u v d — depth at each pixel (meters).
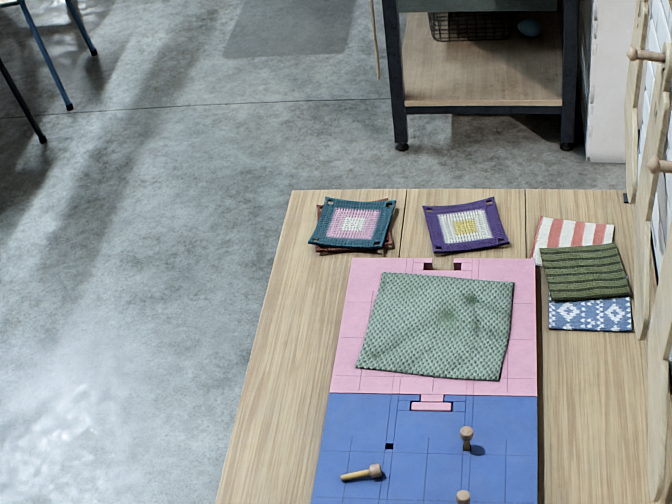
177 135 3.250
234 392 2.460
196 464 2.322
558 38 3.102
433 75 3.007
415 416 1.354
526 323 1.449
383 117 3.196
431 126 3.136
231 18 3.779
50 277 2.830
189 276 2.765
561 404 1.369
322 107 3.271
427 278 1.527
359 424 1.354
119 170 3.151
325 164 3.051
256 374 1.462
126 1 4.002
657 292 1.176
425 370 1.402
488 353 1.412
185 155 3.165
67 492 2.302
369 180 2.975
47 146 3.302
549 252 1.559
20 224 3.020
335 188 2.965
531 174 2.924
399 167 3.004
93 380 2.536
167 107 3.377
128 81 3.534
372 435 1.339
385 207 1.666
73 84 3.571
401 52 2.826
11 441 2.425
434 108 2.935
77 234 2.950
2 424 2.466
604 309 1.474
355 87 3.336
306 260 1.618
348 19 3.674
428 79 2.994
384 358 1.425
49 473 2.346
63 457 2.375
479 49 3.091
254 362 1.478
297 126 3.209
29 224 3.014
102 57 3.686
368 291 1.525
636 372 1.393
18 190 3.146
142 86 3.496
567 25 2.671
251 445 1.374
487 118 3.140
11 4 3.150
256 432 1.389
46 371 2.576
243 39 3.650
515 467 1.281
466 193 1.695
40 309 2.741
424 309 1.482
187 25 3.781
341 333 1.471
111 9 3.967
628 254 1.557
